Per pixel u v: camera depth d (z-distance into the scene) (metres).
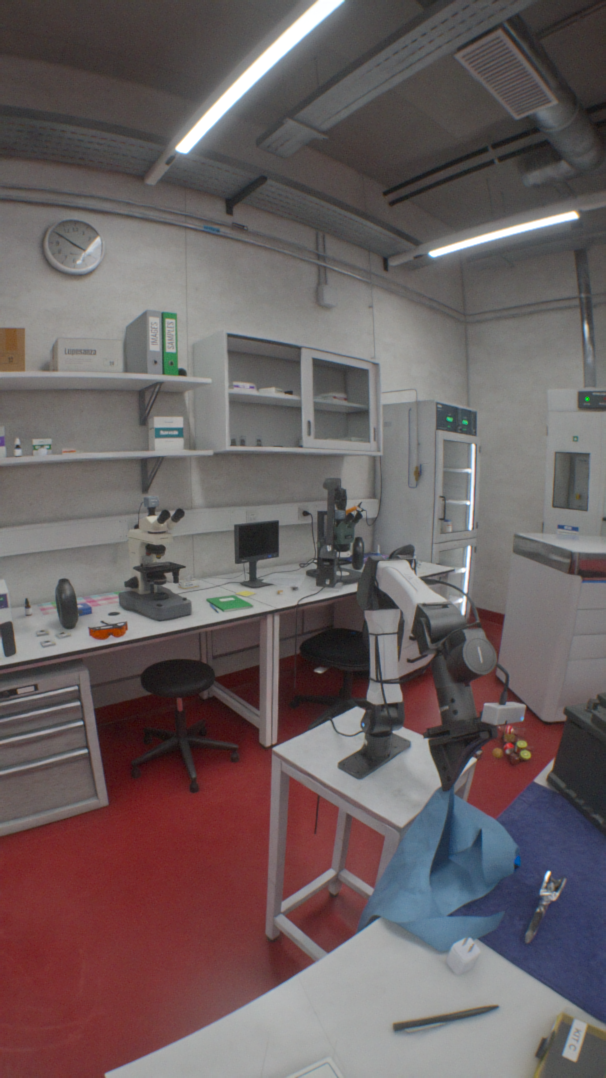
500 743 2.165
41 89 1.607
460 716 0.632
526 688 2.483
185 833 1.721
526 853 0.628
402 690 2.859
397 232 2.620
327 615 3.258
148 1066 0.364
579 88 1.437
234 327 2.532
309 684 3.022
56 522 2.177
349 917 1.282
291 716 2.625
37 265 1.900
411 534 3.163
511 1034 0.350
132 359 2.168
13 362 1.733
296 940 1.099
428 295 3.382
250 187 2.107
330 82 1.413
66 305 2.026
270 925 1.194
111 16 1.325
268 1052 0.382
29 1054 0.812
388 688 0.927
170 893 1.418
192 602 2.235
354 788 0.893
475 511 3.230
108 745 2.353
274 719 2.279
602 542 2.341
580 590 2.062
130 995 1.026
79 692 1.711
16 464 1.993
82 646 1.684
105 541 2.325
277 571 2.866
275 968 1.118
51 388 2.060
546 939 0.462
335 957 0.507
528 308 3.159
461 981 0.438
